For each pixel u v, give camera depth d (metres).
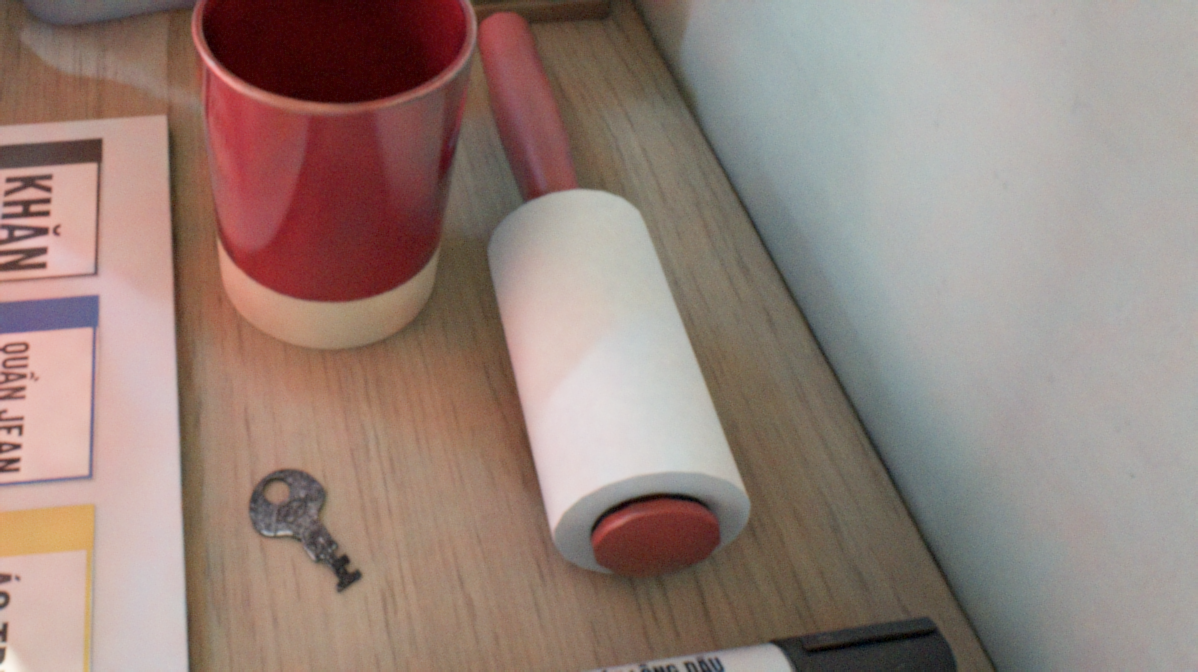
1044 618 0.304
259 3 0.394
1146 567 0.269
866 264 0.375
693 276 0.422
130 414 0.373
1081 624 0.291
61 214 0.438
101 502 0.350
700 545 0.319
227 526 0.352
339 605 0.334
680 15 0.505
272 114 0.334
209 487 0.362
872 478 0.361
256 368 0.395
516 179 0.424
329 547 0.345
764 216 0.442
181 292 0.420
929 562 0.341
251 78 0.408
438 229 0.389
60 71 0.514
